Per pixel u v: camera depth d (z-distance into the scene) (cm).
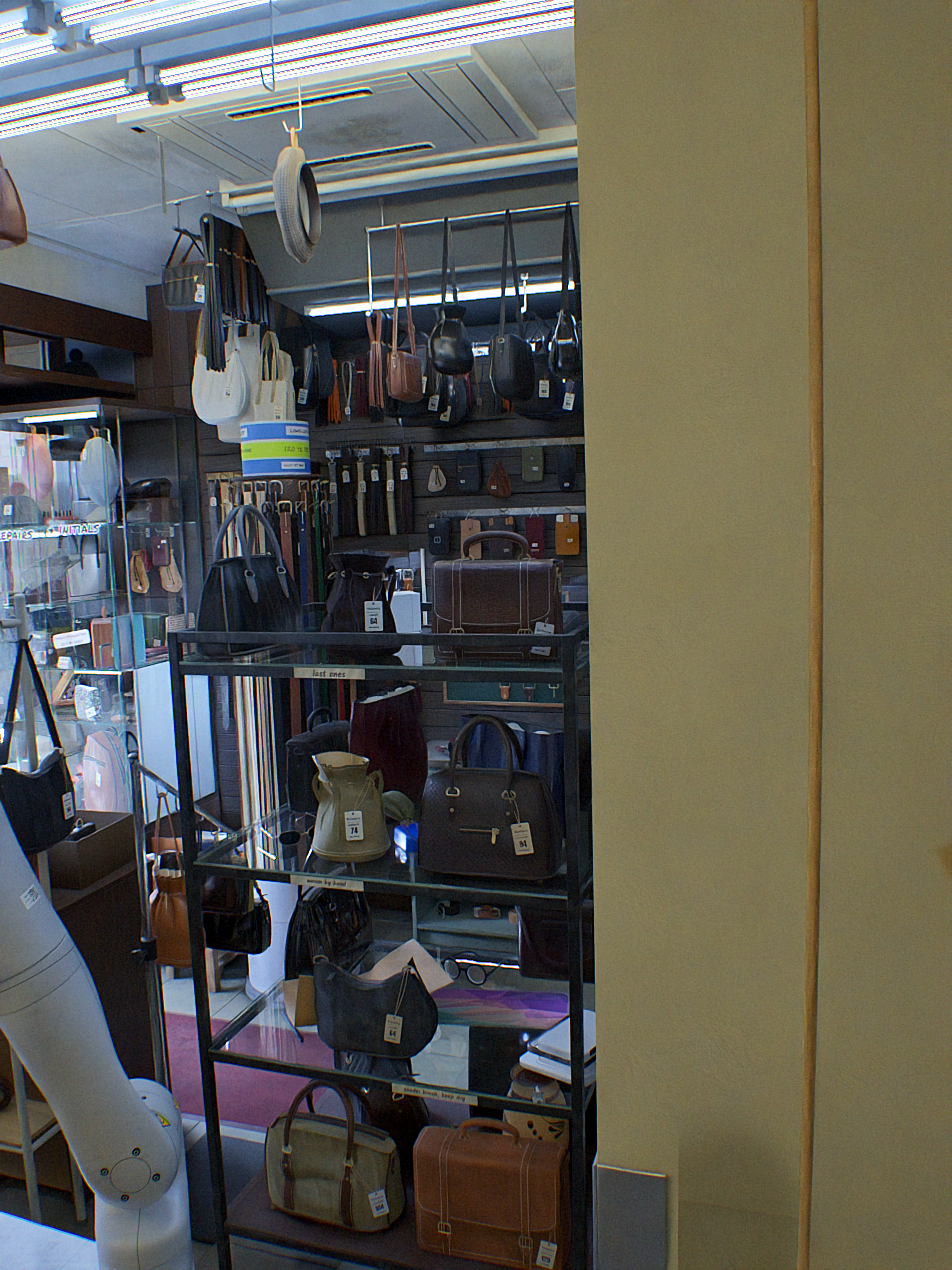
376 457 431.9
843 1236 40.3
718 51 36.5
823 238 36.2
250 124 275.5
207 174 324.4
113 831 280.6
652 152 37.7
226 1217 220.9
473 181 316.4
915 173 35.0
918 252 35.3
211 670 203.0
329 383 428.8
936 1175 38.8
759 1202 41.3
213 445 460.6
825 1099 39.9
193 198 348.5
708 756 39.8
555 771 211.1
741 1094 41.0
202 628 205.4
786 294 36.8
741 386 37.7
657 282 38.2
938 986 38.0
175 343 462.7
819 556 33.7
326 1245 211.9
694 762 40.0
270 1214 222.2
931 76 34.4
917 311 35.5
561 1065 197.5
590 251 38.9
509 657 189.1
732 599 38.8
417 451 430.1
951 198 34.7
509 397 328.3
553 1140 228.9
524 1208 200.3
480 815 193.5
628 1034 42.2
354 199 340.1
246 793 367.7
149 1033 288.6
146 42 230.4
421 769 247.6
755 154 36.6
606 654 40.6
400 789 238.8
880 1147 39.4
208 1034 215.1
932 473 36.0
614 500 39.7
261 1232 216.7
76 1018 91.3
